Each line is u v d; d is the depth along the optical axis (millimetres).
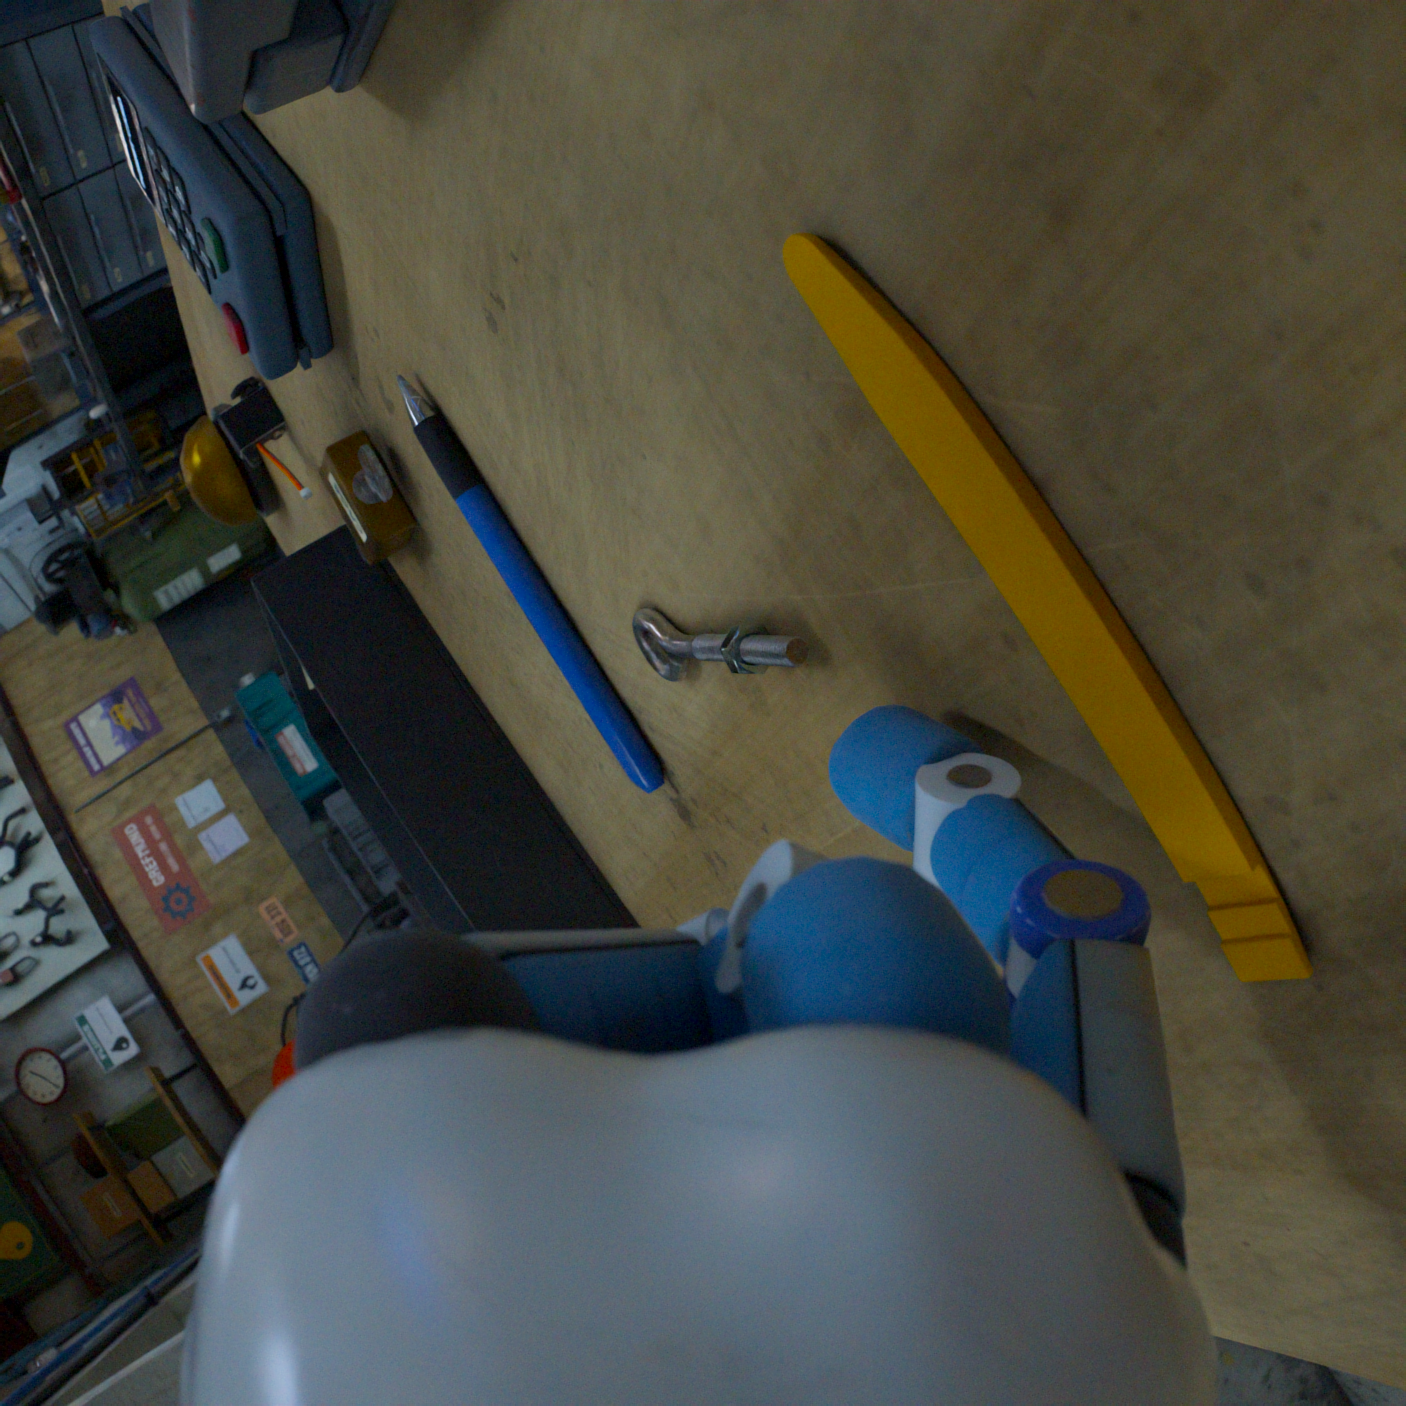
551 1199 57
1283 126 81
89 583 6002
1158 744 139
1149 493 122
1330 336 90
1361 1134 145
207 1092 6103
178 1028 6024
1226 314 99
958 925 85
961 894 149
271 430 528
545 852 470
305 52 201
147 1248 5691
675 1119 62
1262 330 97
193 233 340
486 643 421
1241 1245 193
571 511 275
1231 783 136
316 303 350
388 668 477
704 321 179
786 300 158
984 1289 53
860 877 90
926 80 112
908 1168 57
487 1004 77
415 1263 53
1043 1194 58
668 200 167
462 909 454
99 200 3336
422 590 465
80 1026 5862
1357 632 106
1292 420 100
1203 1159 190
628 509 246
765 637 214
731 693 255
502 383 266
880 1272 53
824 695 218
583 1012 86
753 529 205
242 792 6601
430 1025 72
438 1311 51
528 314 232
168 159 322
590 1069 67
